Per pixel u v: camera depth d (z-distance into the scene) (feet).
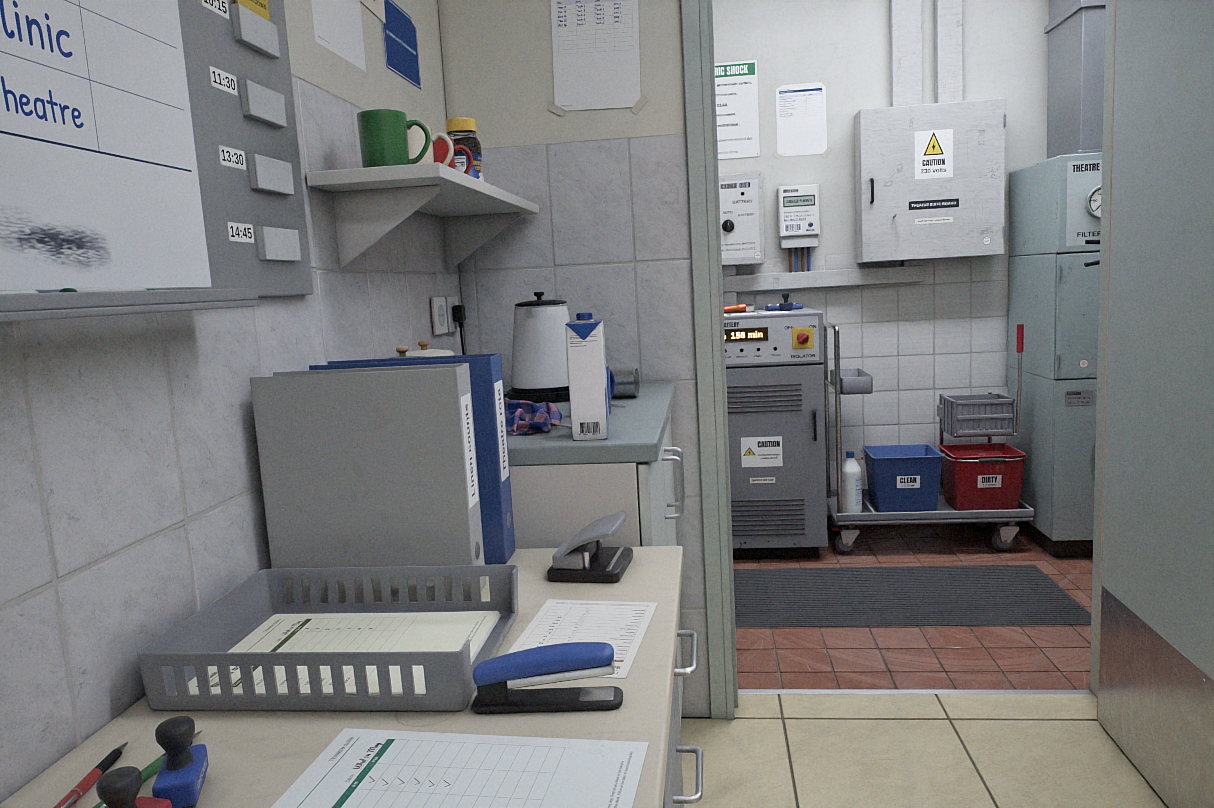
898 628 8.900
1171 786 5.695
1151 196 5.698
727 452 7.138
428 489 3.652
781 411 10.809
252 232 3.730
